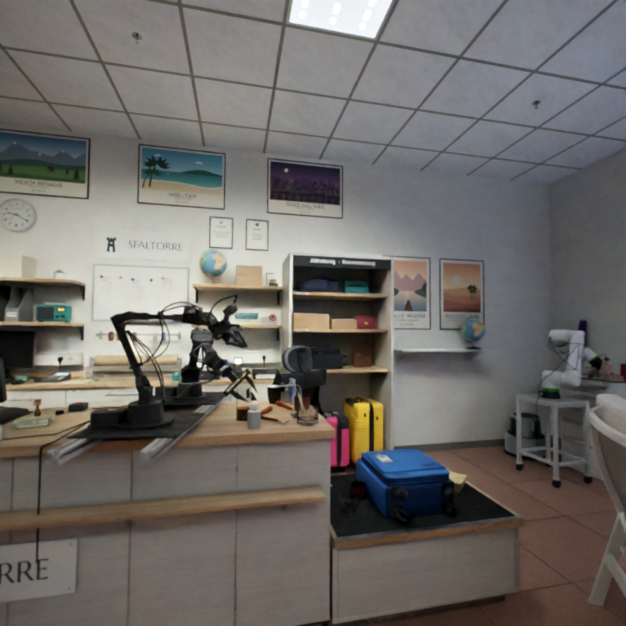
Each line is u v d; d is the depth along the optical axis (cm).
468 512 180.2
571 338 335.7
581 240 415.7
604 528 250.1
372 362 392.8
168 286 358.2
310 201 393.1
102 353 344.6
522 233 450.1
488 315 435.6
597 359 354.9
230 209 375.1
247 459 151.8
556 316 446.6
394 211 414.3
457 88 281.0
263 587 151.3
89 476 139.1
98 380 318.2
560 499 293.6
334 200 399.0
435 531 164.9
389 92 286.2
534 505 283.2
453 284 426.5
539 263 453.9
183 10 214.5
